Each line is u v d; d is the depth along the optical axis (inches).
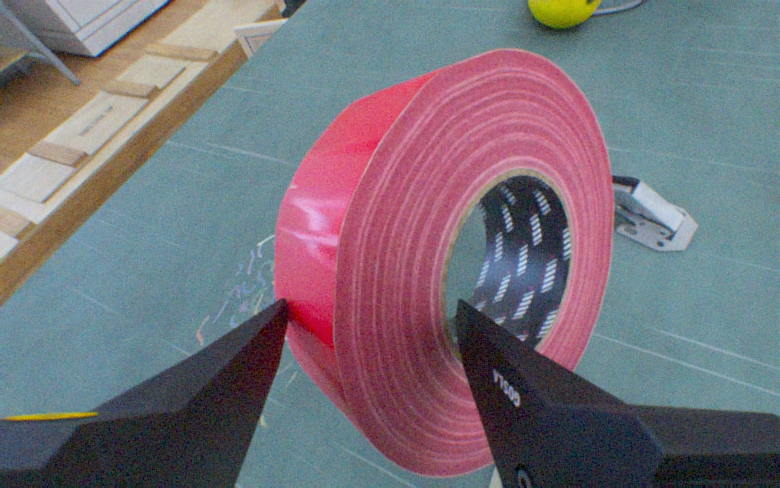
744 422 2.01
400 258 4.05
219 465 3.24
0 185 53.24
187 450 2.75
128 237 15.48
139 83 60.75
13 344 13.53
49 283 14.85
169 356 12.16
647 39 16.55
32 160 55.33
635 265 11.10
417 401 4.58
